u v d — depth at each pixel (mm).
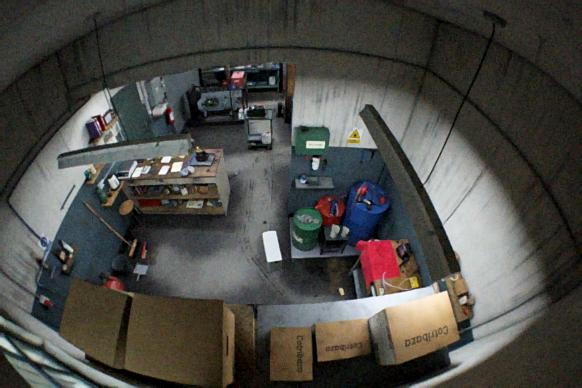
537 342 261
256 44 1741
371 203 2877
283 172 4474
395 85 2054
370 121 1364
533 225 815
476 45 1079
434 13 1050
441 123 1796
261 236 3510
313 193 3319
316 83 2072
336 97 2193
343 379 742
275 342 759
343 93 2156
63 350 531
